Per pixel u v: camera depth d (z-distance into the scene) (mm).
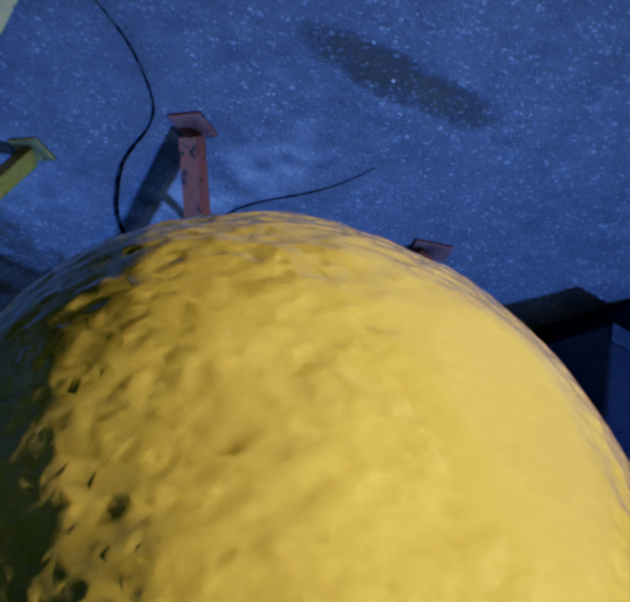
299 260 91
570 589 76
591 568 78
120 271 92
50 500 77
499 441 82
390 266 93
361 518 74
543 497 80
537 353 94
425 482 77
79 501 76
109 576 72
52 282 97
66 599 73
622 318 2610
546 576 75
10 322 94
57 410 82
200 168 2264
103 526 75
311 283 88
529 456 83
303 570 71
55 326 89
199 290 88
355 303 87
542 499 80
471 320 92
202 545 72
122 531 74
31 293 97
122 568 72
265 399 79
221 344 83
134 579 72
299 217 102
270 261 90
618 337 2503
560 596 75
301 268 90
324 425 78
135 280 90
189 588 71
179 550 72
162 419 79
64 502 77
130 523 74
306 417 78
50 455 79
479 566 74
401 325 87
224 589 70
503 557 75
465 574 73
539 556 76
